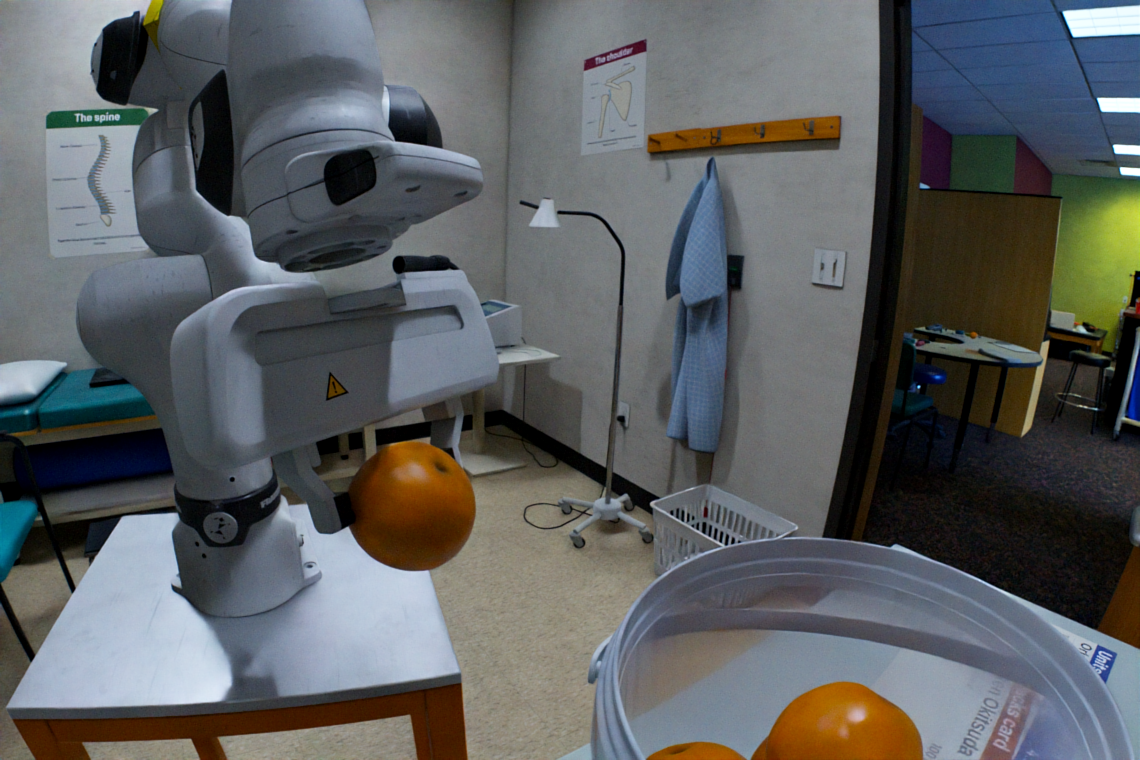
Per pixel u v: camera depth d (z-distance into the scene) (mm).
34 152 1898
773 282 1875
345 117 254
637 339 2514
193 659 460
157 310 440
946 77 4663
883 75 1395
